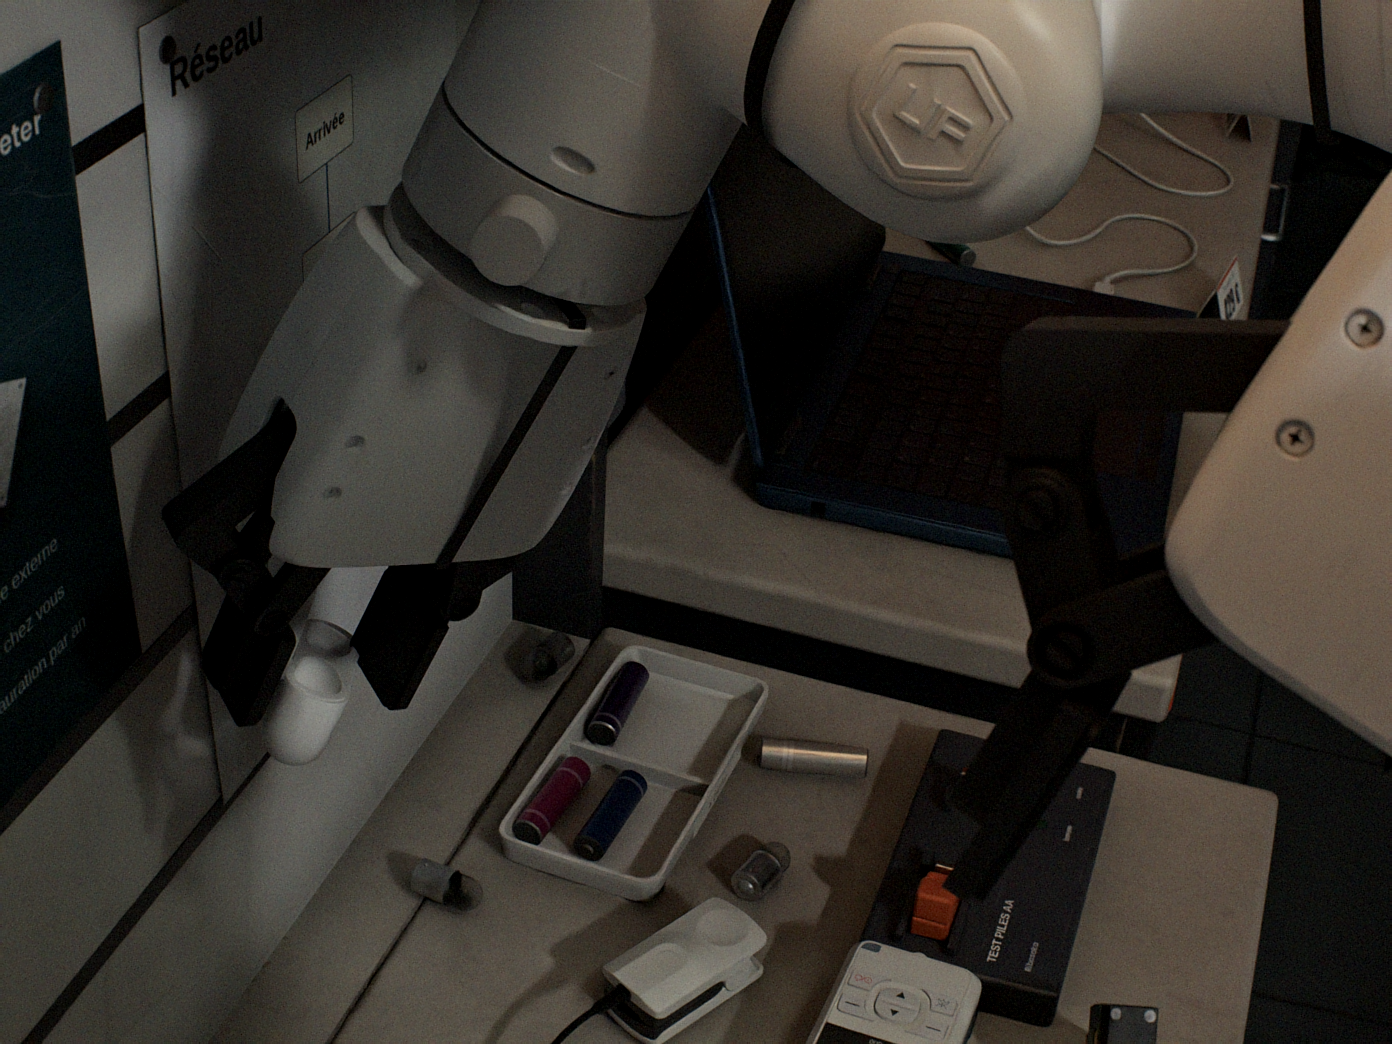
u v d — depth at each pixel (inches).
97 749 23.00
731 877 31.71
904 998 27.89
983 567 39.85
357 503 20.24
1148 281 52.13
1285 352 9.90
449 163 18.53
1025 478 11.05
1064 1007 29.55
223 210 22.93
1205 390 10.57
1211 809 33.74
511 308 19.04
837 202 46.18
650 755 34.05
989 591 39.13
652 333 46.25
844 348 46.25
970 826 31.93
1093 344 10.76
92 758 22.92
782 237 41.90
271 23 22.89
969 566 39.85
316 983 29.08
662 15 17.14
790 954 30.28
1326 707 10.28
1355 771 89.37
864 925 29.94
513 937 30.24
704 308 50.30
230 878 27.52
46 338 19.89
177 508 20.12
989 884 11.53
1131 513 40.76
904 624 38.26
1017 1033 29.05
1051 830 31.93
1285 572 10.03
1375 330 9.55
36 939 22.42
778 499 40.91
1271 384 9.92
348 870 31.25
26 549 20.43
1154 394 10.69
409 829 32.20
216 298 23.30
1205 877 32.22
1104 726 38.41
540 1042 28.41
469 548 22.01
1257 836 33.16
